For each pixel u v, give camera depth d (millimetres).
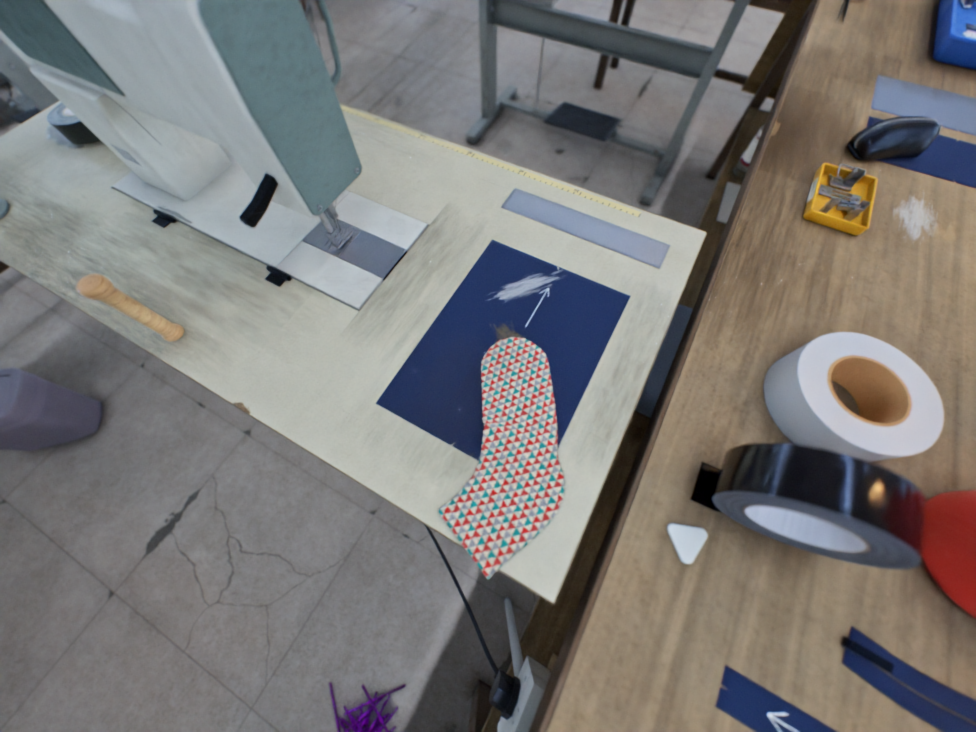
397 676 911
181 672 921
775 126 588
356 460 382
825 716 293
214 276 483
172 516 1072
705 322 443
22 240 515
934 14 720
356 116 617
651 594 329
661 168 1529
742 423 391
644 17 2168
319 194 381
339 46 2091
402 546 1030
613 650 313
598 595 329
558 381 414
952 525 314
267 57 281
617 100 1846
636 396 406
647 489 366
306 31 297
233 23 253
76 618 972
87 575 1013
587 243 496
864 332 434
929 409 343
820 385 355
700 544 340
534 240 500
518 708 388
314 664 923
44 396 1034
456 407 403
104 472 1128
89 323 1351
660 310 451
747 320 443
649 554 342
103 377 1260
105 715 889
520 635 941
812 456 262
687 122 1346
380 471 377
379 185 548
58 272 490
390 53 2053
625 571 337
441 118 1810
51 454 1153
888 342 428
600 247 493
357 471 377
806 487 253
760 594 328
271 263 487
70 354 1299
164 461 1139
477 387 412
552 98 1861
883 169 545
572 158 1676
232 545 1038
